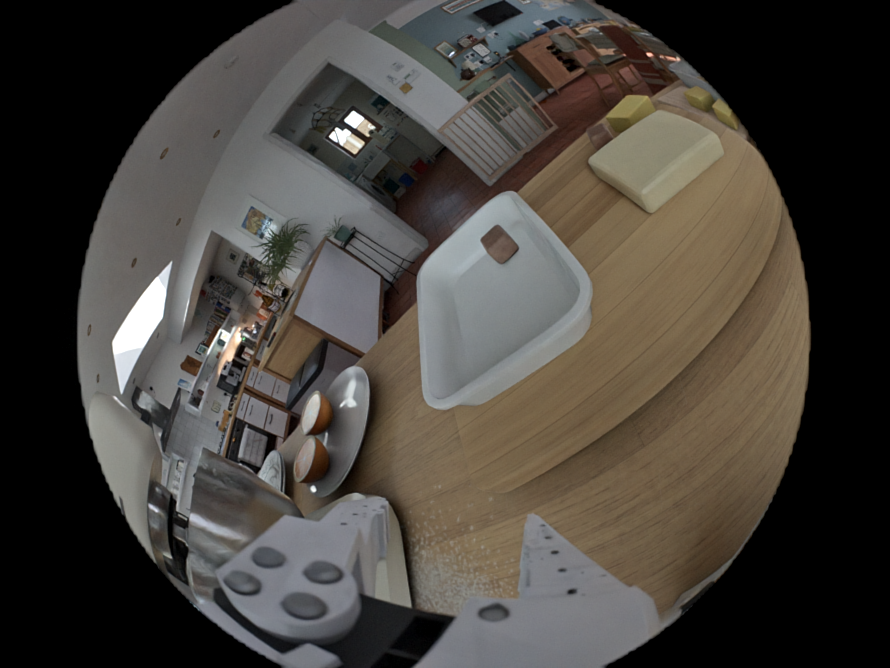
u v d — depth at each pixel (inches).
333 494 13.78
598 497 5.46
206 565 3.59
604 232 7.42
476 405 7.79
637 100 7.05
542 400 6.69
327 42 55.00
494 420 7.46
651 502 4.44
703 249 4.73
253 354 141.84
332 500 13.58
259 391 132.60
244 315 179.98
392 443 12.19
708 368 4.72
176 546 22.21
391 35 60.09
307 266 96.16
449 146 91.72
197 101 30.24
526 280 8.94
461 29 85.40
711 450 3.88
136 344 79.24
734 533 2.08
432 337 9.48
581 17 66.72
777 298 3.22
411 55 67.84
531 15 74.57
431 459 10.07
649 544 3.87
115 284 39.33
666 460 4.67
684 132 4.85
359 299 98.60
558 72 93.65
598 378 5.85
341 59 62.24
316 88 108.68
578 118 81.79
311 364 69.59
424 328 9.55
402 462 11.12
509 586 5.54
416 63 68.60
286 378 83.30
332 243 108.06
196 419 112.15
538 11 70.78
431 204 144.15
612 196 7.68
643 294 5.76
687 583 2.30
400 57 66.03
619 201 7.38
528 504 6.67
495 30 85.84
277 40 35.54
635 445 5.44
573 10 62.37
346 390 17.44
